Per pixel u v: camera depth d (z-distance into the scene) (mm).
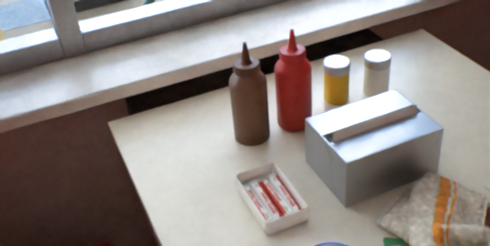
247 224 910
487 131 1049
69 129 1285
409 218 861
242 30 1289
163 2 1326
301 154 1034
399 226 860
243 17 1339
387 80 1135
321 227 894
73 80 1172
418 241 811
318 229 892
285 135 1081
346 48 1387
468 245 807
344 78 1113
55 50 1229
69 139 1297
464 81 1179
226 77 1322
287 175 993
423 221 844
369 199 935
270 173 991
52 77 1187
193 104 1182
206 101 1187
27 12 3350
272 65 1349
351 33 1443
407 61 1254
